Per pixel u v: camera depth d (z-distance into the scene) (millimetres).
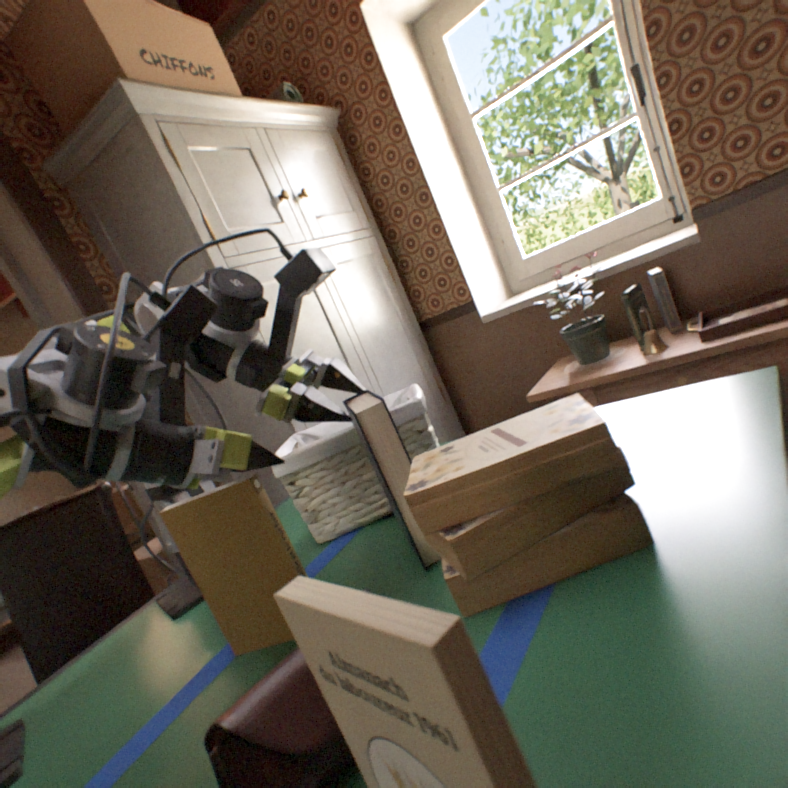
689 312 1918
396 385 2107
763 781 283
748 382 721
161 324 496
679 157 1776
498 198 2466
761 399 659
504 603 484
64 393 421
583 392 1780
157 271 1685
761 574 397
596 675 369
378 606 209
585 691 360
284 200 1847
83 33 1534
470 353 2379
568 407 513
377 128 2217
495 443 505
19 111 1723
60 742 605
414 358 2249
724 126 1704
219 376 656
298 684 379
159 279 1694
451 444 559
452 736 187
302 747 358
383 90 2151
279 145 1893
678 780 292
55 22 1560
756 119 1671
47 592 2007
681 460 596
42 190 1700
